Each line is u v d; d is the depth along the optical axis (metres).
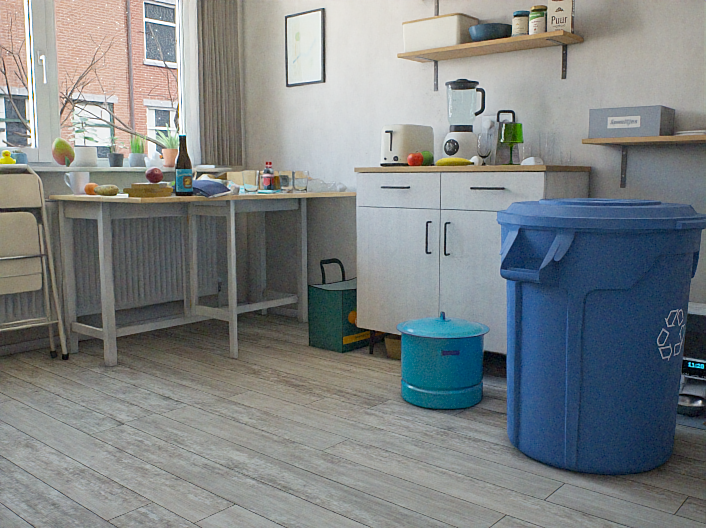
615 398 1.848
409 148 3.071
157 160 3.654
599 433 1.870
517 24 2.821
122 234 3.481
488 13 3.065
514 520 1.651
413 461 2.000
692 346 2.432
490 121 3.079
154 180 2.763
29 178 3.067
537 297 1.914
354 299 3.250
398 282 3.000
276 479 1.882
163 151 3.852
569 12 2.696
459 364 2.421
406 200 2.928
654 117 2.450
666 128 2.504
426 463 1.985
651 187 2.688
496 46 2.898
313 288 3.304
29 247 3.058
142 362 3.076
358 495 1.786
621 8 2.691
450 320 2.536
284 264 4.084
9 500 1.753
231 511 1.701
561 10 2.711
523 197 2.577
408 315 2.983
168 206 3.189
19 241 3.024
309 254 3.941
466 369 2.434
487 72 3.098
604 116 2.559
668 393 1.896
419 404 2.467
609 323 1.817
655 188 2.678
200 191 2.912
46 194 3.296
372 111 3.544
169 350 3.290
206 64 3.815
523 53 2.977
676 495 1.773
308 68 3.788
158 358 3.144
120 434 2.212
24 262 3.041
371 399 2.561
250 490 1.816
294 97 3.894
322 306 3.281
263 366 3.011
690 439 2.152
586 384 1.859
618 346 1.824
